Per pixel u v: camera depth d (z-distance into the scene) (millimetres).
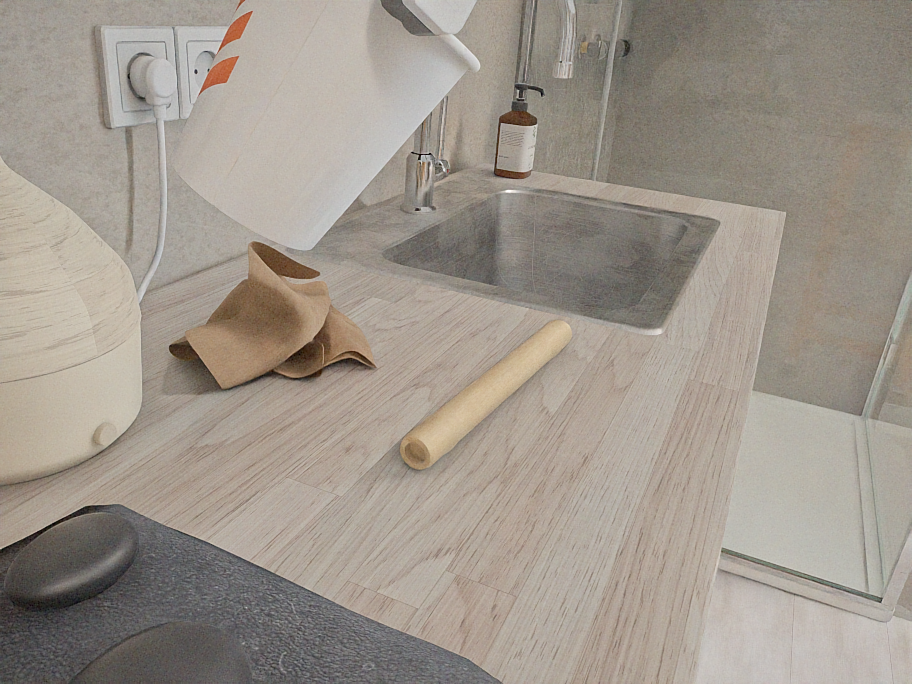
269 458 500
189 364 613
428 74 212
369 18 196
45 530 409
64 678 318
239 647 309
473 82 1383
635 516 472
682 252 1005
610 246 1234
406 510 460
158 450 498
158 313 700
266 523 439
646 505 483
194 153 217
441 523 451
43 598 338
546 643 372
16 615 348
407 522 450
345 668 337
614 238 1228
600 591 409
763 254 1034
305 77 202
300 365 619
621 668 362
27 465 442
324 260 870
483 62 1404
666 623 391
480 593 400
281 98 204
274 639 350
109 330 455
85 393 450
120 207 706
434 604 391
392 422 554
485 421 565
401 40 201
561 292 1291
